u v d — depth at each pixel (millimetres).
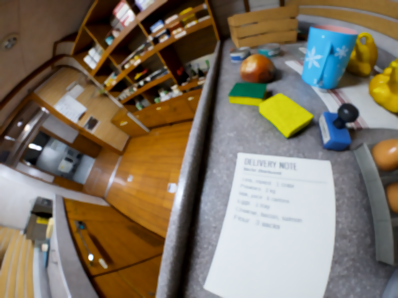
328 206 82
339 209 74
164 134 1822
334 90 144
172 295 77
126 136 2206
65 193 860
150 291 246
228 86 282
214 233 124
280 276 67
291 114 143
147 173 1507
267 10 239
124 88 1479
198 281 93
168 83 1450
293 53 272
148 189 1347
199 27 586
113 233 626
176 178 1274
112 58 809
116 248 463
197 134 190
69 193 939
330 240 63
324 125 114
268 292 61
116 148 1964
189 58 1095
